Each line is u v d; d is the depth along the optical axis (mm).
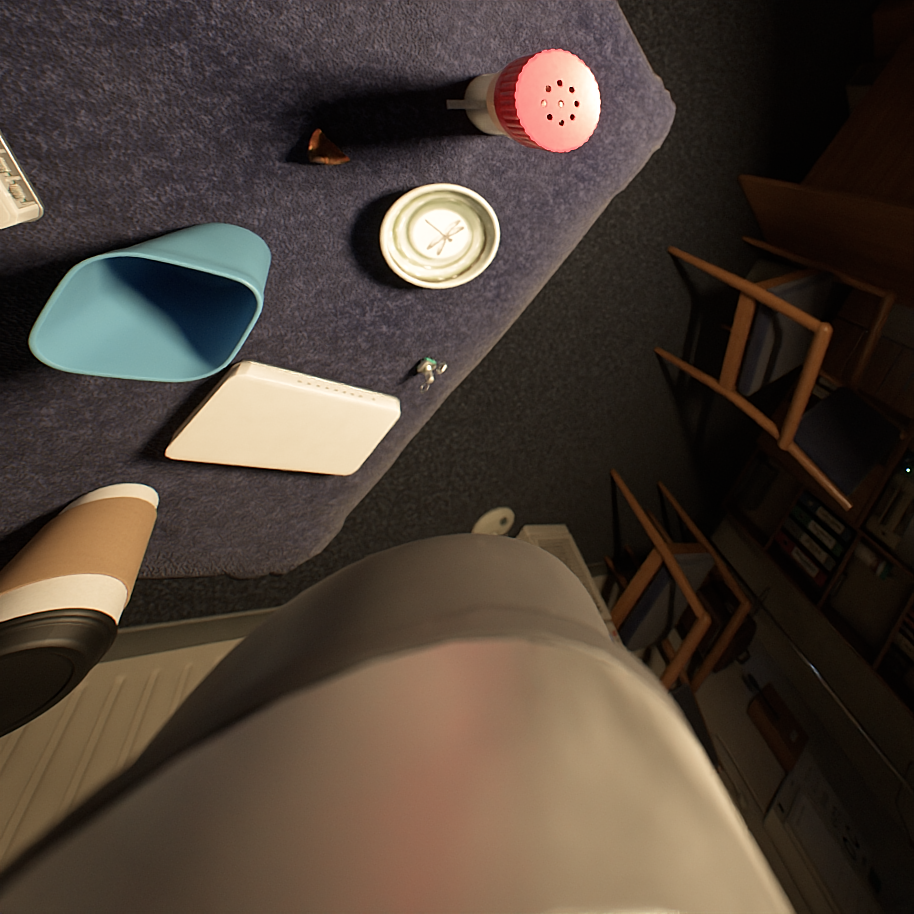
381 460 360
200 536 287
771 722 1721
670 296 1595
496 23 289
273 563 327
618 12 346
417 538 1214
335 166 260
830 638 2215
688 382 1942
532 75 189
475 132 308
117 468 245
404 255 293
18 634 170
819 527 2289
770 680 2106
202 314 215
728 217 1654
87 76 188
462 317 356
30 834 530
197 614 891
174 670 734
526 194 354
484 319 372
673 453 2115
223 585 904
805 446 1119
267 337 268
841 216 1323
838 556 2172
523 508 1485
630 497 1645
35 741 588
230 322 213
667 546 1466
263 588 966
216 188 229
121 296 187
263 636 54
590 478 1698
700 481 2496
